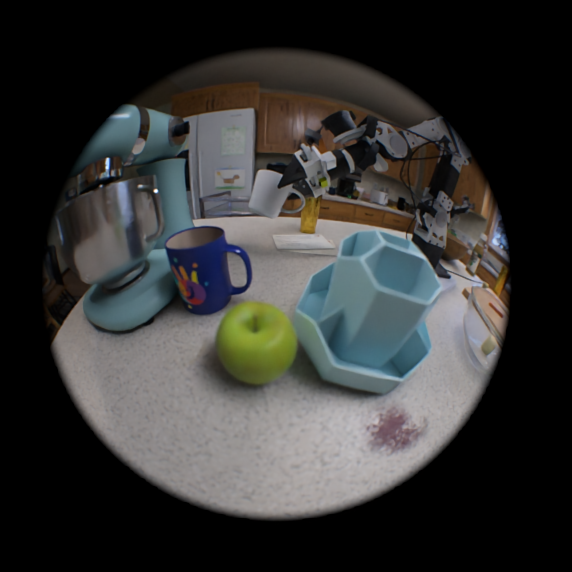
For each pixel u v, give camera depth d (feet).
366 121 0.682
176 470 0.206
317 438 0.345
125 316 0.539
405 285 0.425
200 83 2.725
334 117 0.684
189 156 3.491
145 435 0.266
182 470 0.213
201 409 0.398
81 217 0.279
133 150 0.452
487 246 2.711
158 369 0.479
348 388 0.477
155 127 0.476
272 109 3.986
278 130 4.558
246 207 3.496
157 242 1.016
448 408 0.295
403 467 0.186
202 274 0.609
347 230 1.914
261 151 5.087
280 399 0.454
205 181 4.186
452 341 0.567
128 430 0.251
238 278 0.977
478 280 1.249
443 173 0.679
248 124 3.294
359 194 5.966
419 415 0.329
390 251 0.400
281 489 0.210
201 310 0.702
